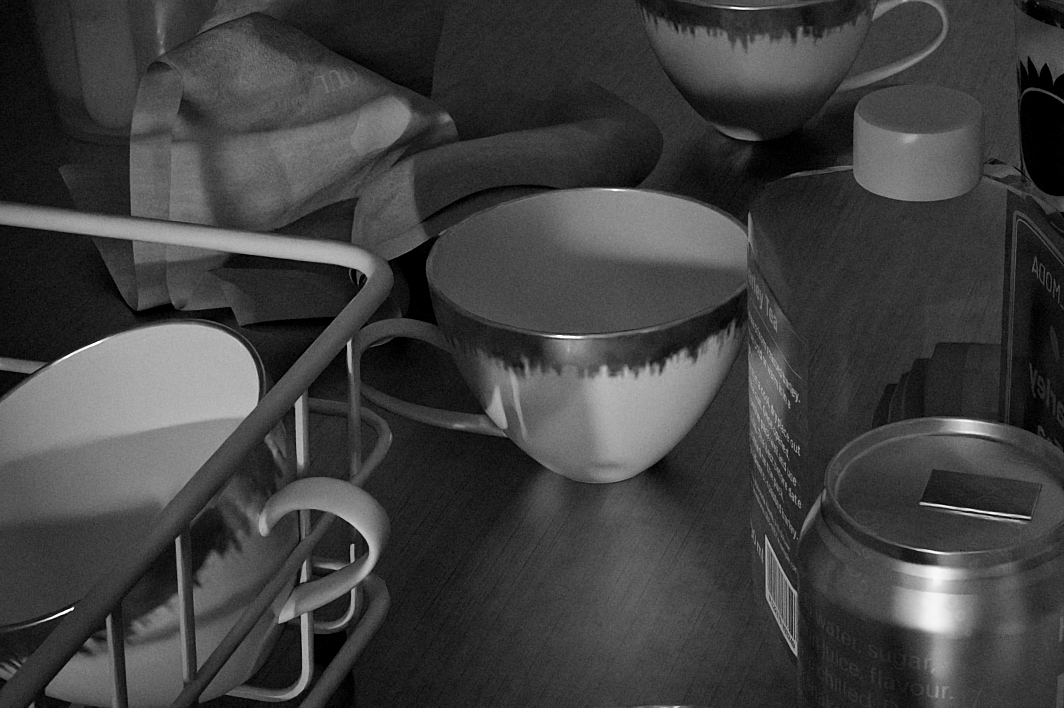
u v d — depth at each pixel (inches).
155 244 32.80
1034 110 32.29
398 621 26.80
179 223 25.09
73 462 24.69
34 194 36.96
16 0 42.90
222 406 24.44
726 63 36.62
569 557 27.90
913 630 19.45
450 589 27.34
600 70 41.18
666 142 38.44
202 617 21.99
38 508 24.50
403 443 30.22
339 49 36.36
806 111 37.81
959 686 19.59
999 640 19.43
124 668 19.67
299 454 22.72
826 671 20.22
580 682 25.76
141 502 24.89
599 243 30.61
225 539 21.81
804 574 20.26
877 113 23.35
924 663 19.54
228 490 21.75
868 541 19.63
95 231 25.27
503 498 29.05
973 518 19.97
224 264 33.25
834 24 36.57
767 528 25.23
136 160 32.03
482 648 26.33
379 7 36.55
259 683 25.81
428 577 27.56
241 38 31.50
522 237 30.31
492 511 28.79
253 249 24.83
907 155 23.02
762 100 37.16
